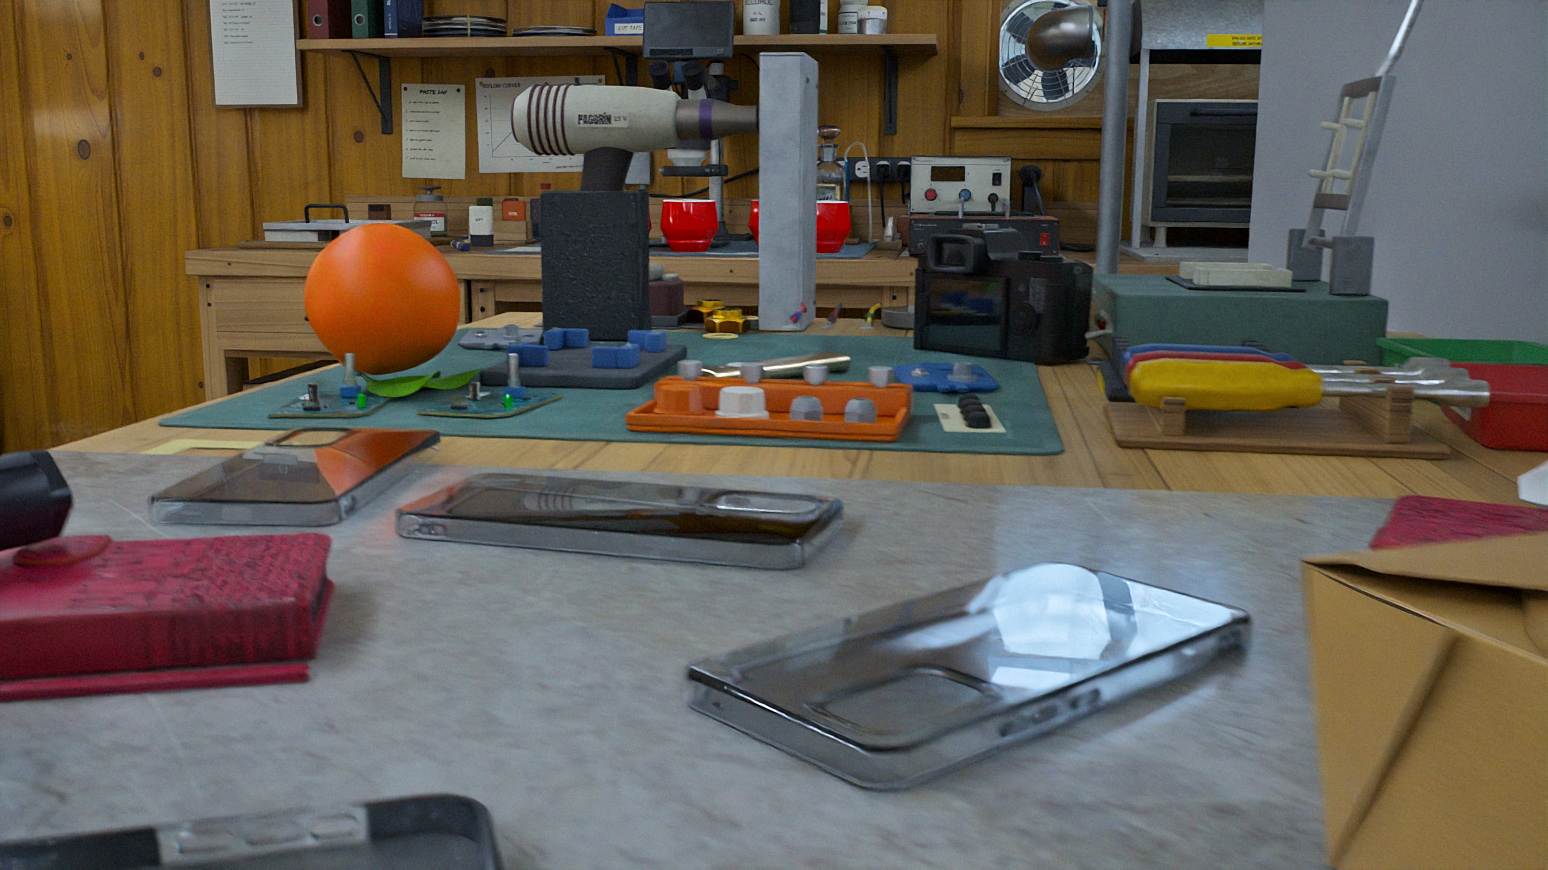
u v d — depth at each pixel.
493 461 0.692
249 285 2.525
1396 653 0.246
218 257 2.512
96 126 3.250
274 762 0.329
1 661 0.377
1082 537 0.540
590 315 1.164
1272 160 2.008
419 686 0.379
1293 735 0.349
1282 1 1.968
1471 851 0.242
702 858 0.284
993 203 2.709
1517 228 1.171
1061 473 0.673
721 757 0.334
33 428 3.423
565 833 0.295
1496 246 1.214
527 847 0.288
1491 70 1.232
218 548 0.448
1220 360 0.743
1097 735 0.349
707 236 2.490
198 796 0.310
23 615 0.378
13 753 0.331
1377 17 1.550
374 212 2.846
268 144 3.202
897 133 3.007
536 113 1.276
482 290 2.492
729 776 0.324
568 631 0.425
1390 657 0.248
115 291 3.323
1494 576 0.252
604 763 0.330
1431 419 0.833
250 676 0.377
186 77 3.201
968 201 2.766
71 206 3.297
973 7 2.919
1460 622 0.238
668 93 1.279
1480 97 1.256
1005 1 2.998
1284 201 1.937
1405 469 0.688
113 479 0.629
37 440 3.428
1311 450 0.720
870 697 0.373
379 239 0.865
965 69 2.946
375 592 0.463
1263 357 0.762
